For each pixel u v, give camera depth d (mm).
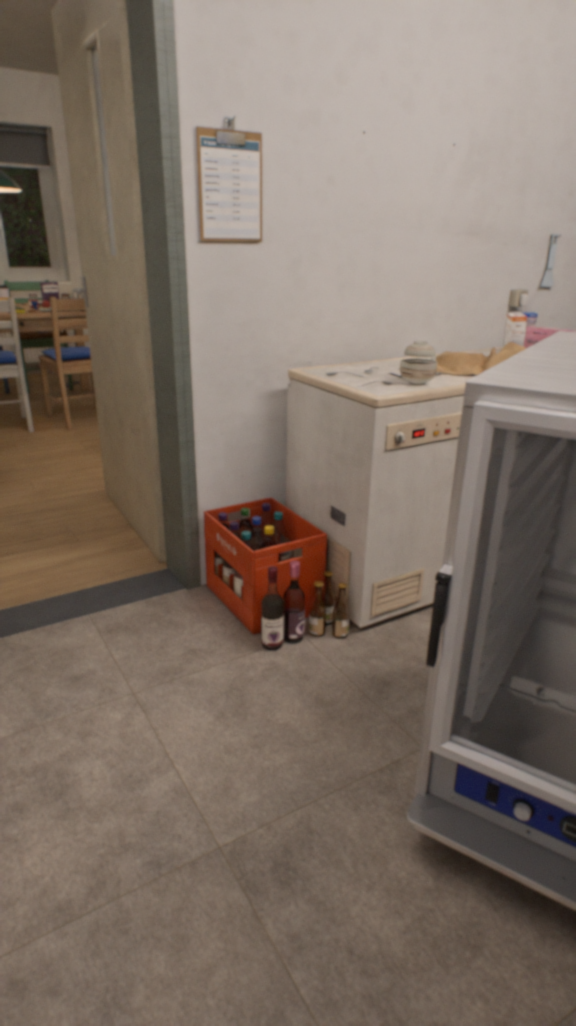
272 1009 1183
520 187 2718
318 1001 1196
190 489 2395
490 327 2912
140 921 1326
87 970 1241
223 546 2327
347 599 2285
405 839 1510
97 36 2194
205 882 1405
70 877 1414
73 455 4073
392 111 2299
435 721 1309
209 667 2094
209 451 2394
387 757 1743
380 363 2485
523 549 1445
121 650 2173
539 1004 1200
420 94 2333
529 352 1365
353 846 1490
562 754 1310
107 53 2145
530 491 1356
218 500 2489
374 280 2506
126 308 2496
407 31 2226
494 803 1355
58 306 4294
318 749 1766
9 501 3364
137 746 1769
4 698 1946
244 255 2201
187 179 2021
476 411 1055
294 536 2457
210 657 2142
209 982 1223
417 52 2271
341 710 1911
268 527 2311
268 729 1834
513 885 1410
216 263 2160
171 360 2213
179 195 2014
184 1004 1189
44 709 1903
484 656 1327
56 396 5530
